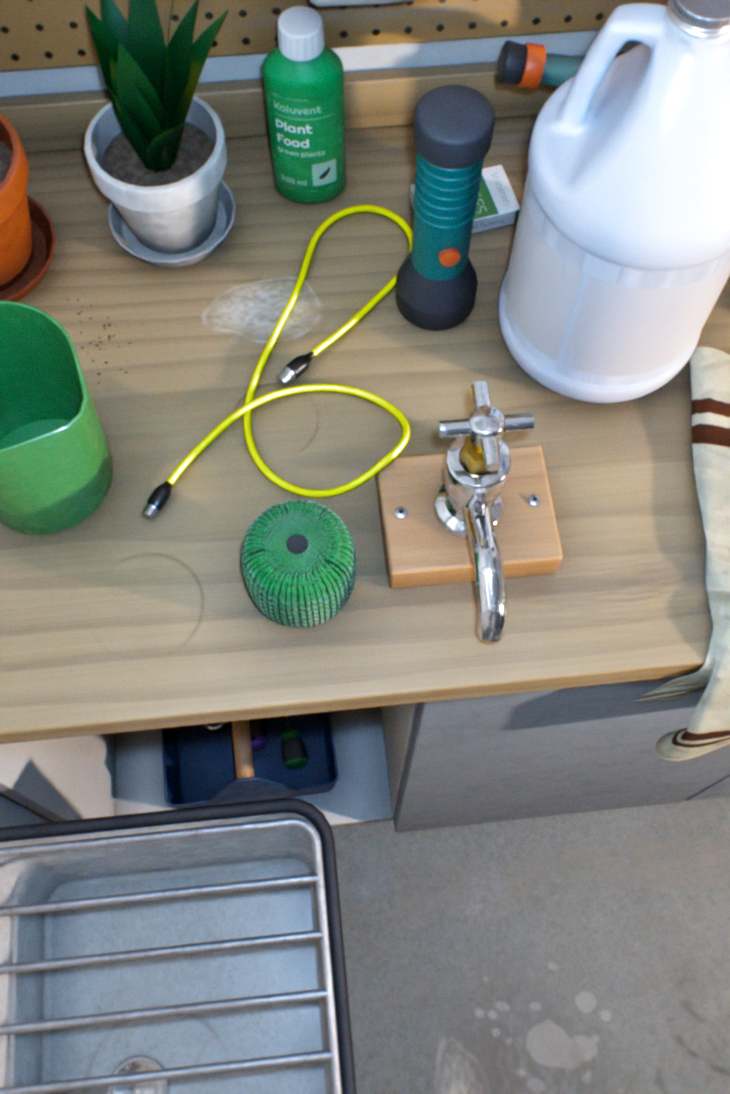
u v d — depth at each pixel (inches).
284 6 29.94
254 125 34.21
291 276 32.40
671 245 23.53
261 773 56.37
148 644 27.57
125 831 36.42
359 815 55.66
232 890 34.31
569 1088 54.23
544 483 28.24
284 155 31.70
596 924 57.46
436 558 27.34
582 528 29.01
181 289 32.18
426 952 56.83
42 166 34.12
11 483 25.43
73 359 26.02
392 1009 55.68
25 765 40.50
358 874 58.45
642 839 59.31
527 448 28.67
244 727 50.22
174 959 41.71
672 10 21.12
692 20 20.75
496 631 25.34
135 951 33.51
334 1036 32.54
